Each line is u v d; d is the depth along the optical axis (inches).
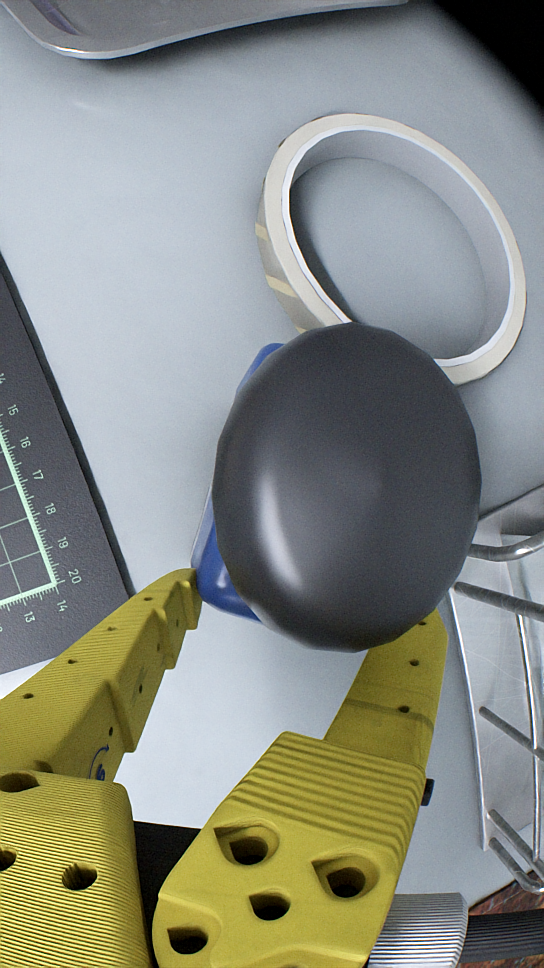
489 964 5.87
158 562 7.06
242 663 6.89
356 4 5.00
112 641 4.11
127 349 6.99
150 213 6.79
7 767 2.68
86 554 7.10
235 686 6.92
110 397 7.07
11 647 7.37
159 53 6.51
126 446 7.06
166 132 6.63
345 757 2.14
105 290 6.99
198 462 6.88
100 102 6.78
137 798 7.26
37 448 7.16
